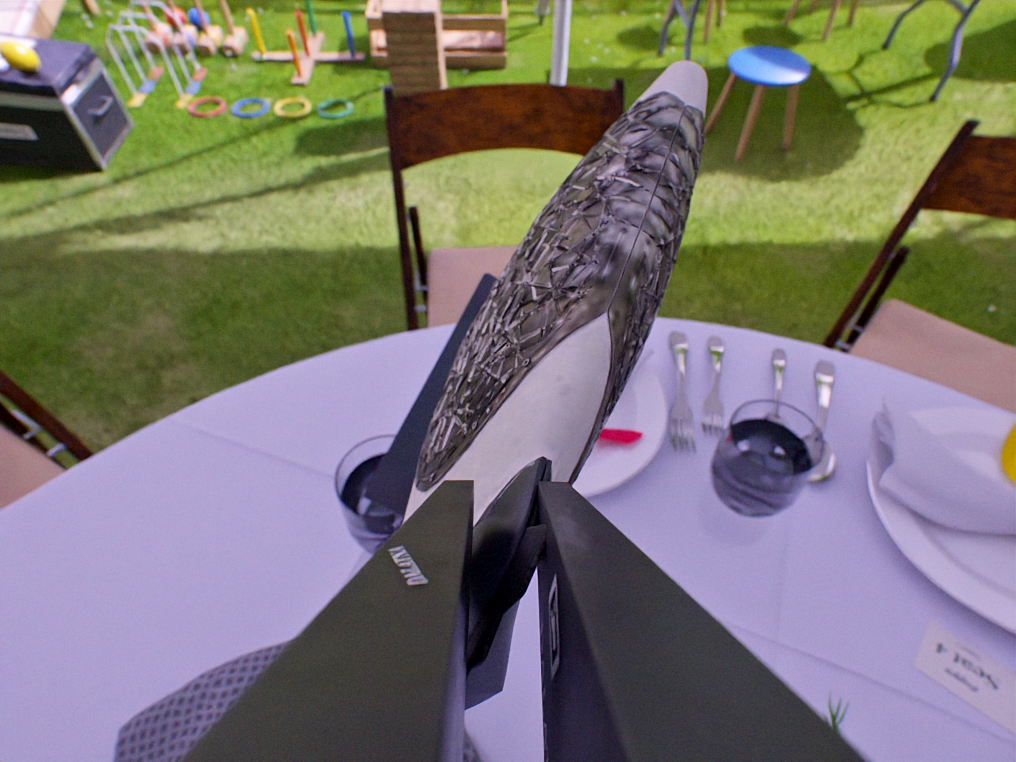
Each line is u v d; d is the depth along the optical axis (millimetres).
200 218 2203
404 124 1214
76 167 2357
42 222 2172
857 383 764
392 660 61
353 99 2747
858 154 2499
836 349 1835
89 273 2014
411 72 2385
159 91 2762
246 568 611
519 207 2270
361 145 2518
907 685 552
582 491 641
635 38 3170
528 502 136
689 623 71
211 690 519
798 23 3281
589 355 161
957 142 1107
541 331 173
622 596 78
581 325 166
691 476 679
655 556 620
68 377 1741
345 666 60
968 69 2917
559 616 93
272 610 585
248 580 603
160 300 1941
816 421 727
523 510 135
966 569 605
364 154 2477
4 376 1039
